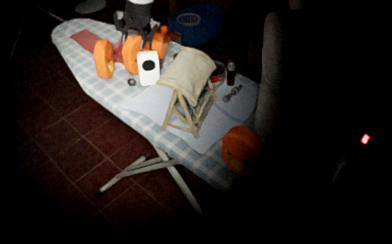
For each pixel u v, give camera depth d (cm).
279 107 79.0
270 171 81.4
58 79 253.4
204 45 280.4
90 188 183.4
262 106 81.7
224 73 102.9
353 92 158.1
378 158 76.6
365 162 73.7
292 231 164.1
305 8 66.6
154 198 179.4
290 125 87.5
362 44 140.6
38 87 247.3
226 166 82.7
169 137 89.5
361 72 148.8
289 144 87.4
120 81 106.3
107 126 216.8
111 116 223.2
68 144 206.1
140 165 168.1
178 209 174.5
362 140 68.9
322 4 205.1
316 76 169.6
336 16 144.2
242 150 74.0
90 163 195.7
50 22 323.5
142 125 92.6
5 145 205.5
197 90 83.0
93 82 106.3
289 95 76.7
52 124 218.7
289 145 87.1
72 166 194.0
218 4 313.8
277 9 208.1
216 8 282.8
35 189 181.9
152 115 95.2
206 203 176.9
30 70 264.0
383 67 138.7
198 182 186.3
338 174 66.7
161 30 110.3
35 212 171.3
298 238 161.2
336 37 148.6
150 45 120.8
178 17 268.5
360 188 74.8
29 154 200.3
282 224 167.2
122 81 106.3
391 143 203.7
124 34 98.9
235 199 77.5
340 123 174.3
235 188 78.2
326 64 161.1
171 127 91.9
